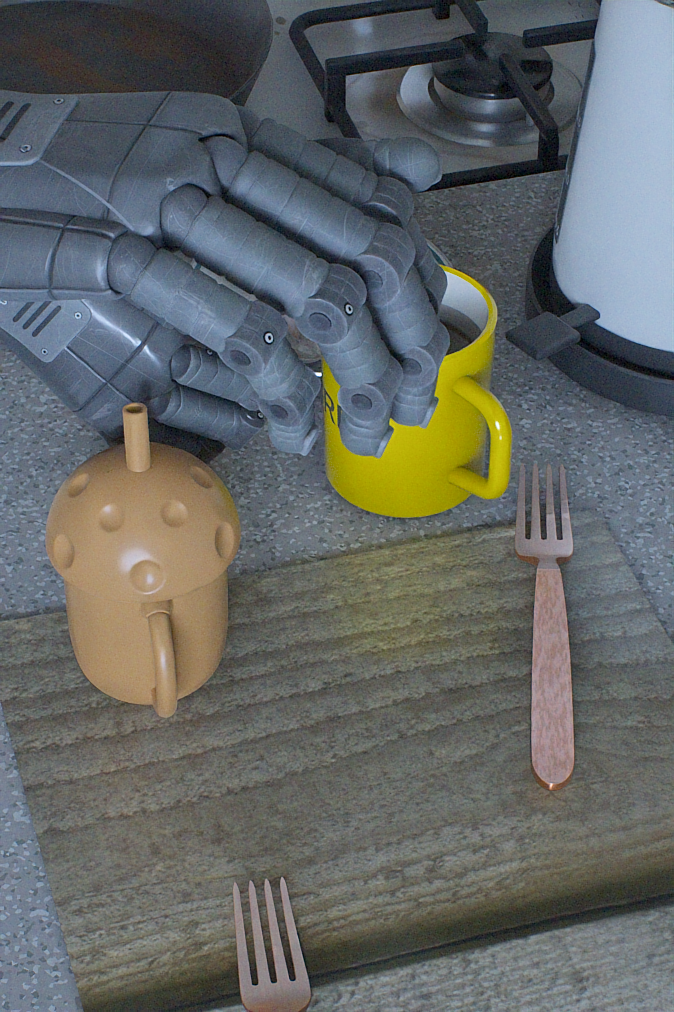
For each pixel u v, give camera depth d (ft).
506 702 3.641
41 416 4.149
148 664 3.524
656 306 4.075
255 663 3.699
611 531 3.940
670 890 3.375
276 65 5.319
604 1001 3.234
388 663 3.700
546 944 3.304
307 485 4.020
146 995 3.238
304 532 3.934
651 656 3.714
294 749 3.568
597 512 3.959
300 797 3.499
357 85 5.260
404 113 5.176
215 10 5.078
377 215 2.241
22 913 3.352
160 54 5.059
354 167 2.257
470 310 3.932
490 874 3.395
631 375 4.124
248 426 3.600
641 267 4.053
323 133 5.120
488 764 3.548
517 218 4.591
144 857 3.414
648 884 3.383
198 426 3.567
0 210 2.165
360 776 3.529
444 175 4.905
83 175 2.148
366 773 3.534
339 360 2.176
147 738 3.583
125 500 3.402
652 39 3.854
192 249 2.143
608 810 3.483
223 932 3.317
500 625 3.763
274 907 3.323
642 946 3.302
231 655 3.711
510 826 3.460
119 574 3.400
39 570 3.865
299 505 3.983
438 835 3.447
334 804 3.489
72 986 3.261
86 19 5.162
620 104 3.953
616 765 3.548
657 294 4.063
